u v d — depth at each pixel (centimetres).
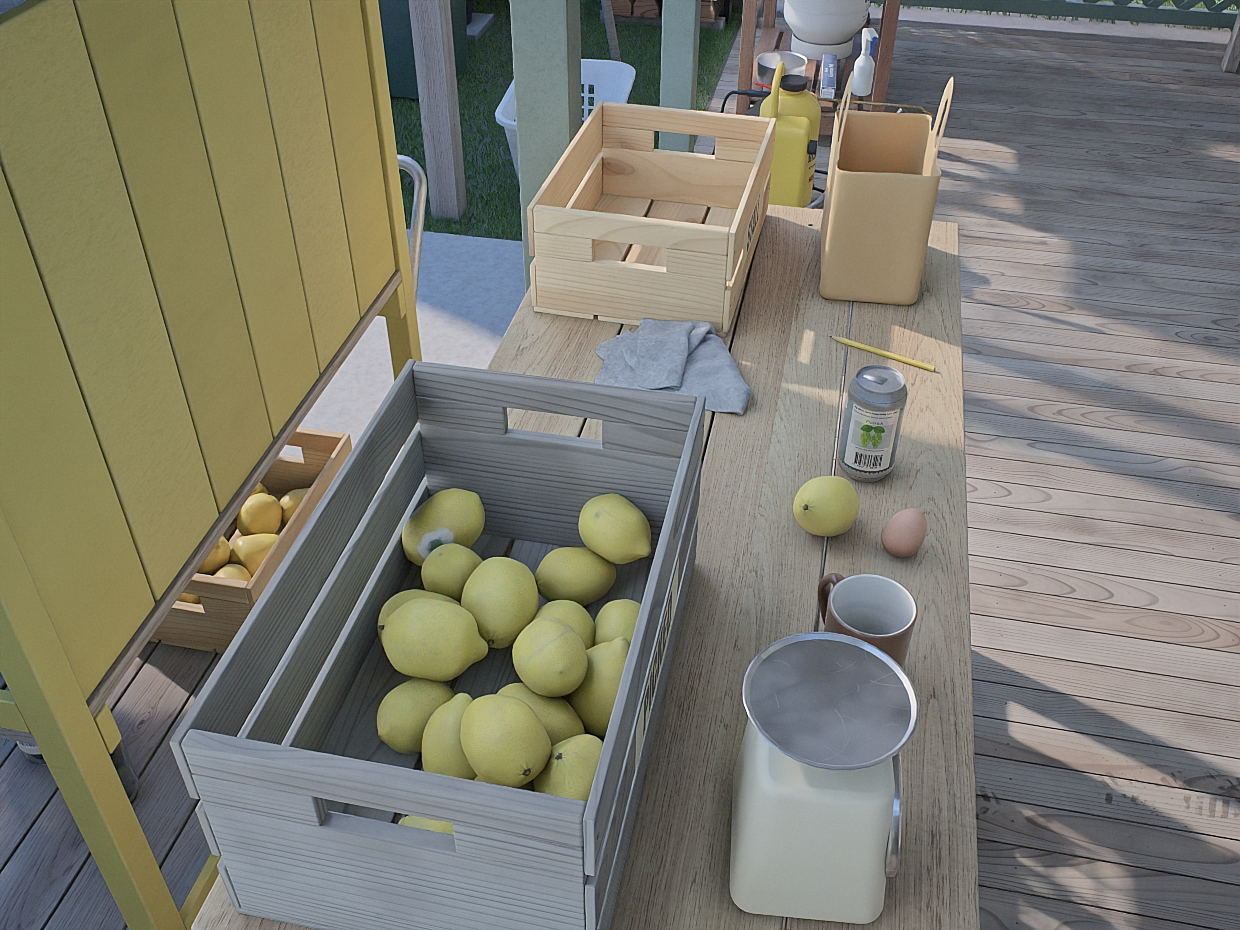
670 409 111.6
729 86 451.5
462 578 112.6
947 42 490.3
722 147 181.6
